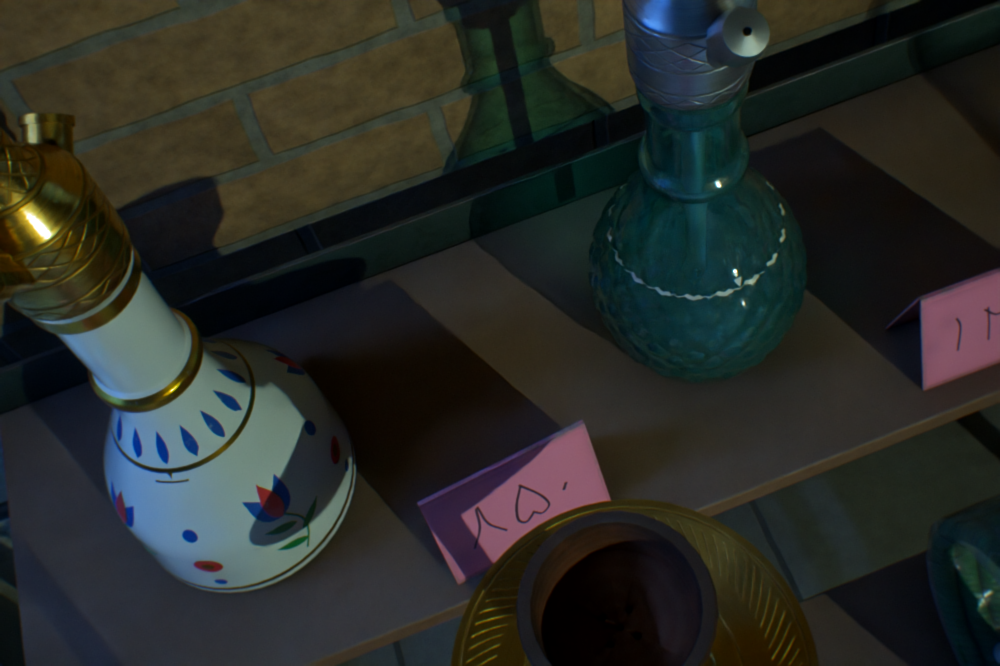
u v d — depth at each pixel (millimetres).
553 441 671
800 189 824
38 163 494
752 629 544
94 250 514
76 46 649
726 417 740
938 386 732
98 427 796
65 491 773
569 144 856
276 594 717
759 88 880
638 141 817
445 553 687
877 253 788
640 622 468
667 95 563
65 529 759
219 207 785
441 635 1268
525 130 828
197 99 707
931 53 852
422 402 774
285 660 695
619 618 471
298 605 711
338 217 833
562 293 804
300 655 695
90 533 755
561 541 464
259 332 820
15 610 1095
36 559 750
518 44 761
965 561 865
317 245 849
